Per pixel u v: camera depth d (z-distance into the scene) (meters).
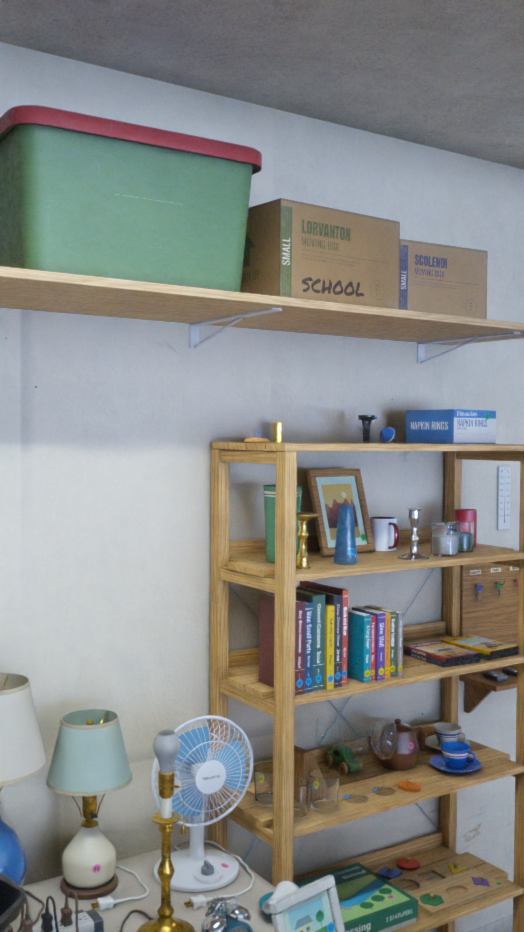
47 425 2.307
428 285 2.590
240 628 2.641
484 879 2.816
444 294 2.619
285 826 2.292
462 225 3.078
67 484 2.341
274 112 2.652
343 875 2.727
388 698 2.960
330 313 2.285
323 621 2.380
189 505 2.537
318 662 2.375
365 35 2.160
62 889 2.186
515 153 3.050
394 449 2.457
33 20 2.096
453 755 2.709
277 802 2.304
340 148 2.787
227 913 2.001
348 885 2.667
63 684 2.351
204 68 2.363
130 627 2.450
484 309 2.694
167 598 2.508
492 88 2.482
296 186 2.702
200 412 2.547
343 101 2.588
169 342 2.488
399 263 2.539
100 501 2.392
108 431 2.398
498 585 3.175
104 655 2.411
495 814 3.253
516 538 3.270
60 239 1.913
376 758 2.834
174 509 2.512
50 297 2.054
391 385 2.927
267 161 2.644
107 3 2.010
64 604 2.346
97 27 2.129
